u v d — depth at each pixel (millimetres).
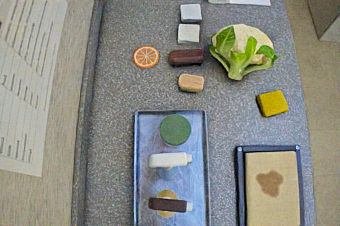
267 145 760
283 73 827
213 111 792
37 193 489
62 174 621
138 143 761
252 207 676
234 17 891
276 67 833
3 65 379
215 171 741
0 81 373
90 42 800
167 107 798
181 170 740
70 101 684
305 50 1865
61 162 618
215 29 876
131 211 712
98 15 855
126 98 808
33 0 458
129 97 809
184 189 724
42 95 519
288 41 862
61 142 622
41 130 515
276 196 682
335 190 1564
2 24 367
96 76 831
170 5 908
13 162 407
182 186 727
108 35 875
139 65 831
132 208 714
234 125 779
